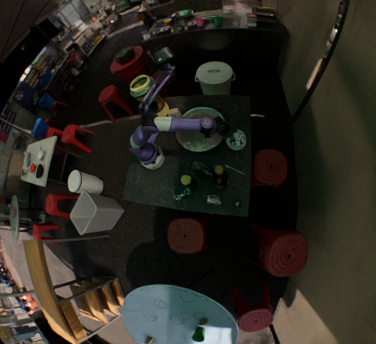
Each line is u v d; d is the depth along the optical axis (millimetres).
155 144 896
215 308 618
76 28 2633
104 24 3519
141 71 1609
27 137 2266
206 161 850
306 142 1131
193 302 652
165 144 933
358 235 404
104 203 1420
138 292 722
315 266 721
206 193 804
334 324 252
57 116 2762
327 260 602
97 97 2429
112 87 1700
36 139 2514
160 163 879
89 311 957
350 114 517
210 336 555
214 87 1431
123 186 1770
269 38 1115
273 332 813
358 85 387
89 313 949
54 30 1881
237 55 1451
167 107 974
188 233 1048
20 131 2028
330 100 689
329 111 730
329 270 549
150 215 1604
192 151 883
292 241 719
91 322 1314
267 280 1166
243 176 785
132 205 1680
